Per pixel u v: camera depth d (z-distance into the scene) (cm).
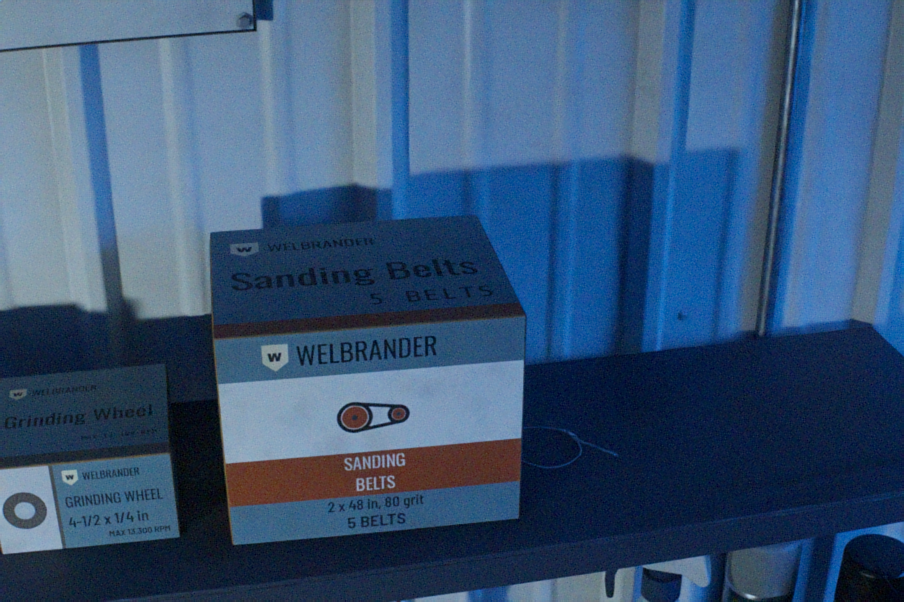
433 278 90.8
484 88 103.3
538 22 102.1
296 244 95.8
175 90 97.7
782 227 113.6
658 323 114.6
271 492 88.6
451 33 101.0
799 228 115.7
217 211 103.0
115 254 102.4
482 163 106.0
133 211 101.4
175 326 106.5
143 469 87.7
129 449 87.8
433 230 98.1
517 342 86.8
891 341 123.7
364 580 88.2
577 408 106.7
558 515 93.6
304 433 87.0
